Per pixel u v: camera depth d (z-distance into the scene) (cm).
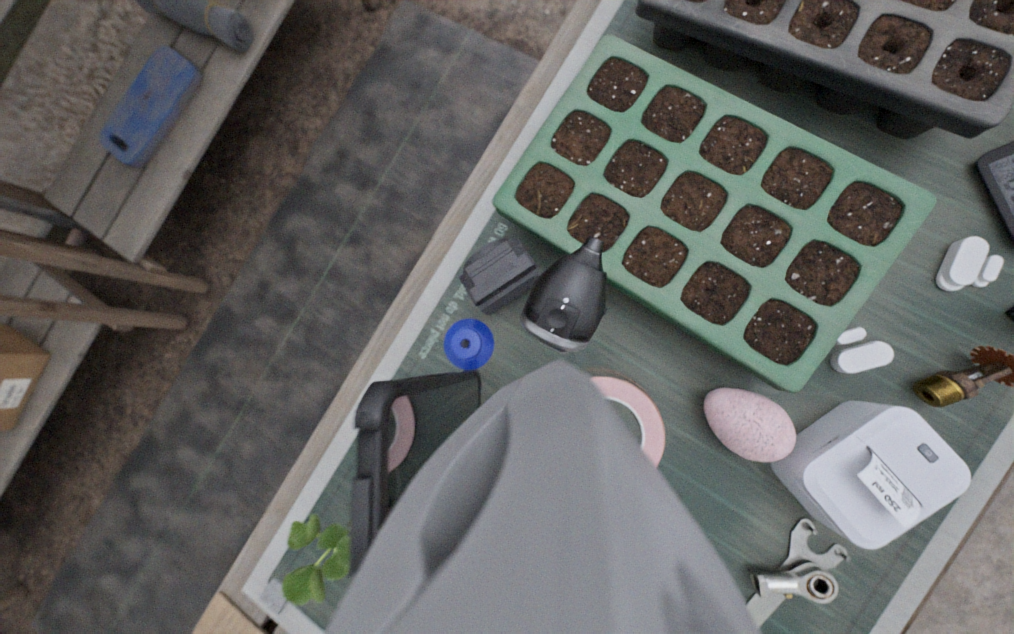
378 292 129.1
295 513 41.8
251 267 138.2
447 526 8.0
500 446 10.3
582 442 6.4
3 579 146.3
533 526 5.5
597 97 33.3
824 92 34.3
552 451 6.7
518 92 126.3
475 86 129.0
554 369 11.2
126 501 139.2
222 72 117.7
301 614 40.8
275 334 134.5
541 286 20.3
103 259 108.7
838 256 29.3
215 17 108.5
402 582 6.3
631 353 36.9
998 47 28.5
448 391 27.4
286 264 135.9
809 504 31.5
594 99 33.4
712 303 30.6
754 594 33.4
